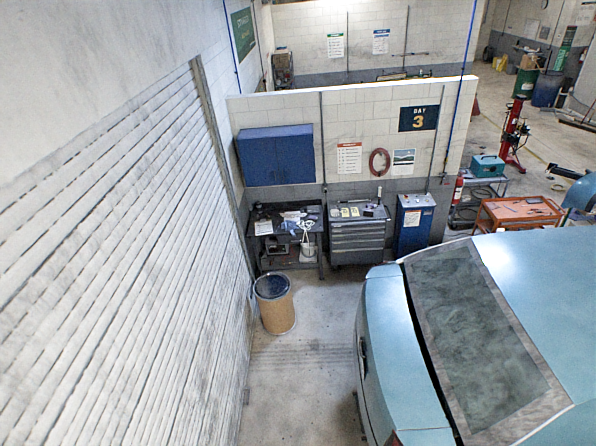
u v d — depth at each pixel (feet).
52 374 3.662
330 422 10.072
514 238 7.428
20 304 3.323
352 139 12.832
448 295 7.972
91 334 4.345
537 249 6.983
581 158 21.818
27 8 2.585
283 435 9.885
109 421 4.538
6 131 2.365
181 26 5.771
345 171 13.685
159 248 6.261
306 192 14.334
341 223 13.297
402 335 7.078
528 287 6.251
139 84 4.269
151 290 5.905
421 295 8.045
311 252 14.993
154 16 4.773
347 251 14.292
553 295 5.986
